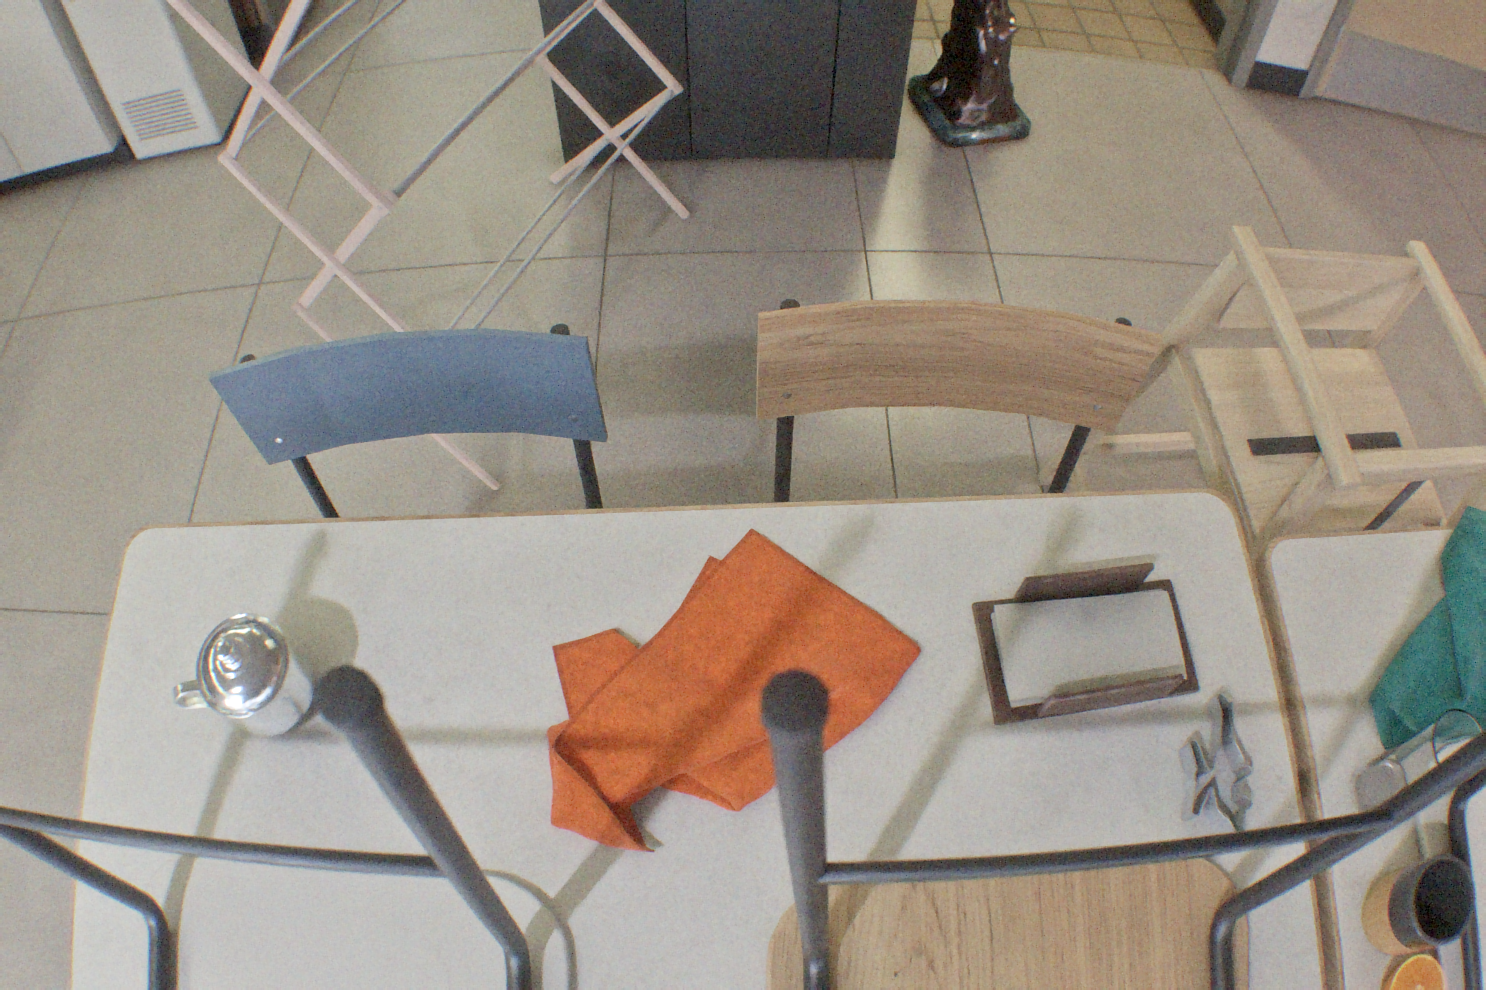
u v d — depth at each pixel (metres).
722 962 0.672
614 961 0.670
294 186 2.126
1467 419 1.855
